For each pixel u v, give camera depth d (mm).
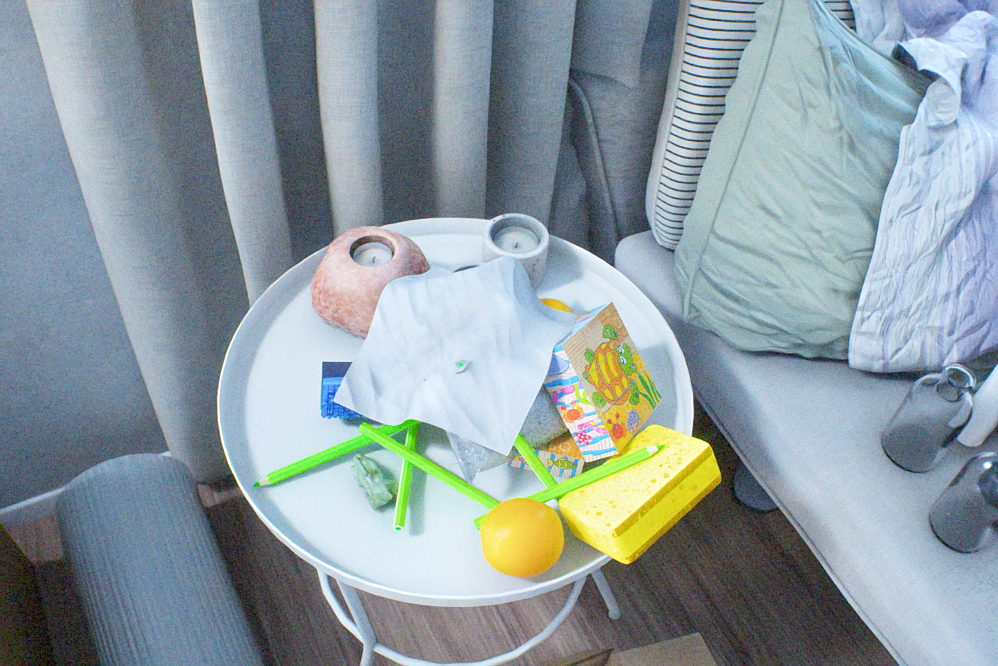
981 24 913
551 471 766
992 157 840
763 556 1292
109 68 725
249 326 841
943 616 797
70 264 959
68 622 1125
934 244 851
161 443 1256
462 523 732
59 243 932
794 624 1220
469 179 969
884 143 840
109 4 686
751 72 880
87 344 1055
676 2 1127
